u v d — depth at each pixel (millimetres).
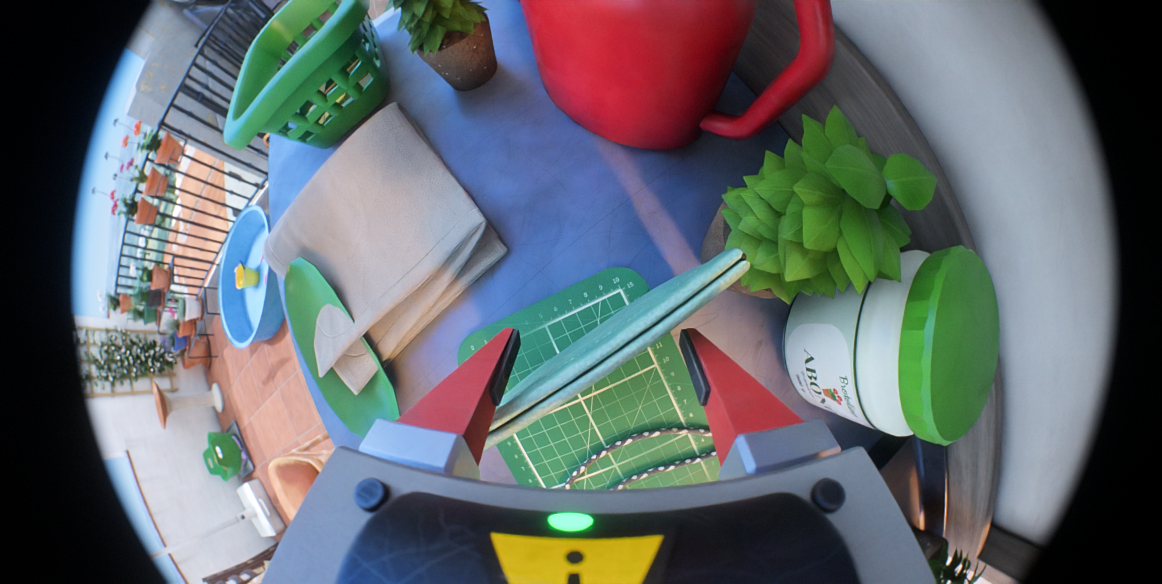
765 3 130
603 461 172
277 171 216
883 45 104
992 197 79
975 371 62
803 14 66
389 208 179
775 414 65
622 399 177
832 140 73
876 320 96
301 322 166
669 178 193
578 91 158
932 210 107
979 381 61
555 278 189
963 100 72
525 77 207
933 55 74
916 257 95
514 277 190
